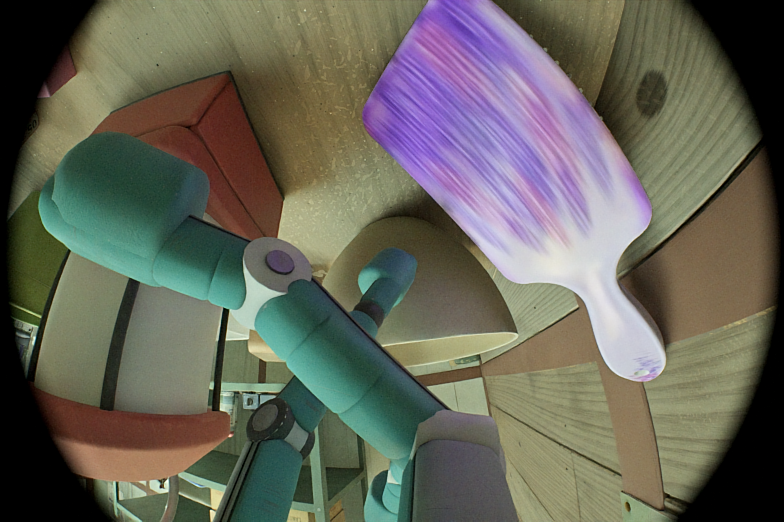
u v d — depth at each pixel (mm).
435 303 137
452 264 162
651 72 85
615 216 82
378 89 103
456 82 86
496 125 89
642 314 99
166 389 64
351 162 169
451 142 103
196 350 83
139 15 61
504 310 159
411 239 177
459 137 100
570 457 247
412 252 165
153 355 64
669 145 91
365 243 186
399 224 201
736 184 55
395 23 95
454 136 101
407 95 99
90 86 75
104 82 78
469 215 121
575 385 242
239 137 115
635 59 91
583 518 187
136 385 55
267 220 153
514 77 74
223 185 102
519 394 494
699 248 82
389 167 177
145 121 78
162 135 70
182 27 74
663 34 66
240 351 1429
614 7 77
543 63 66
